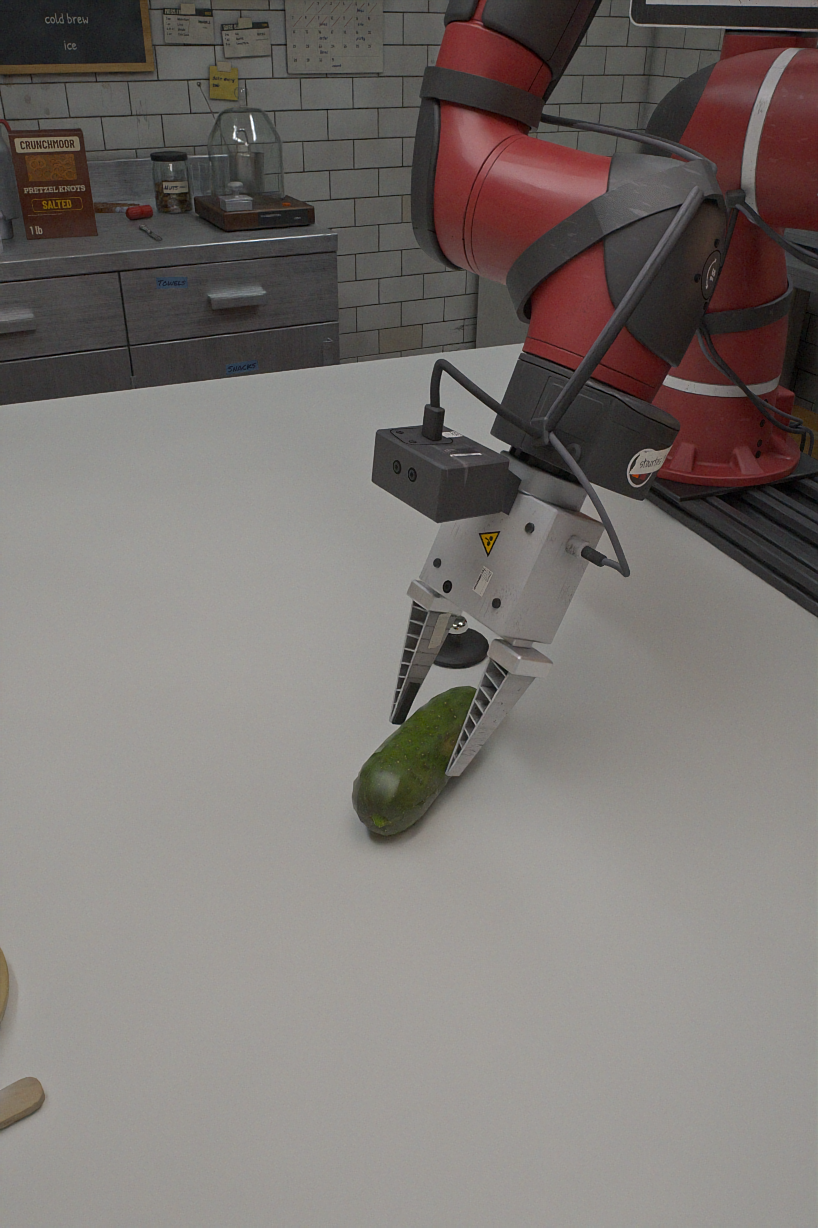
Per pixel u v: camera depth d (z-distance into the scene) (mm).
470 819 613
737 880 572
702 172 507
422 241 602
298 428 1181
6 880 564
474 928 540
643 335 521
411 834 601
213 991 502
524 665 566
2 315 1948
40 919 540
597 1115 448
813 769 658
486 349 1470
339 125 2692
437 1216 408
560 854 588
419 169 581
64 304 1992
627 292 491
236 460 1095
